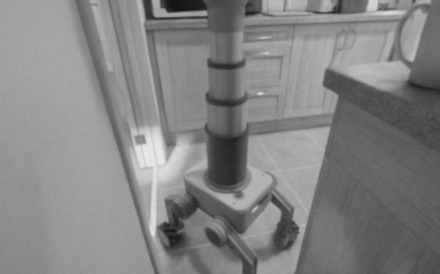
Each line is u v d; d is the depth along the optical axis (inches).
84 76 15.51
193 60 61.68
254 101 71.48
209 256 42.57
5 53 8.42
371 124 14.72
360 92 14.66
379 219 14.99
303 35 64.53
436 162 11.18
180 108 67.58
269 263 41.28
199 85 65.38
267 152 70.70
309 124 83.15
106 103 19.20
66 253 10.81
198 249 43.79
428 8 12.71
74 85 13.82
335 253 20.18
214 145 31.44
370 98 13.95
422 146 11.75
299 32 63.57
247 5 62.90
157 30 56.17
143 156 69.94
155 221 49.33
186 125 70.34
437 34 12.12
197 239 45.61
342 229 18.84
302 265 26.81
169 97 64.96
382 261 15.16
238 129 30.58
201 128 74.82
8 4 8.89
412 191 12.55
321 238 22.11
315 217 22.74
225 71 26.70
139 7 47.26
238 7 24.06
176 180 60.48
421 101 11.77
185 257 42.48
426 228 12.04
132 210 23.93
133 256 22.21
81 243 12.35
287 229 40.70
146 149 62.56
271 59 66.02
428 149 11.47
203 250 43.60
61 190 11.03
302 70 69.71
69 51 13.69
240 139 30.89
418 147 11.95
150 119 58.60
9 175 7.91
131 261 21.33
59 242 10.36
